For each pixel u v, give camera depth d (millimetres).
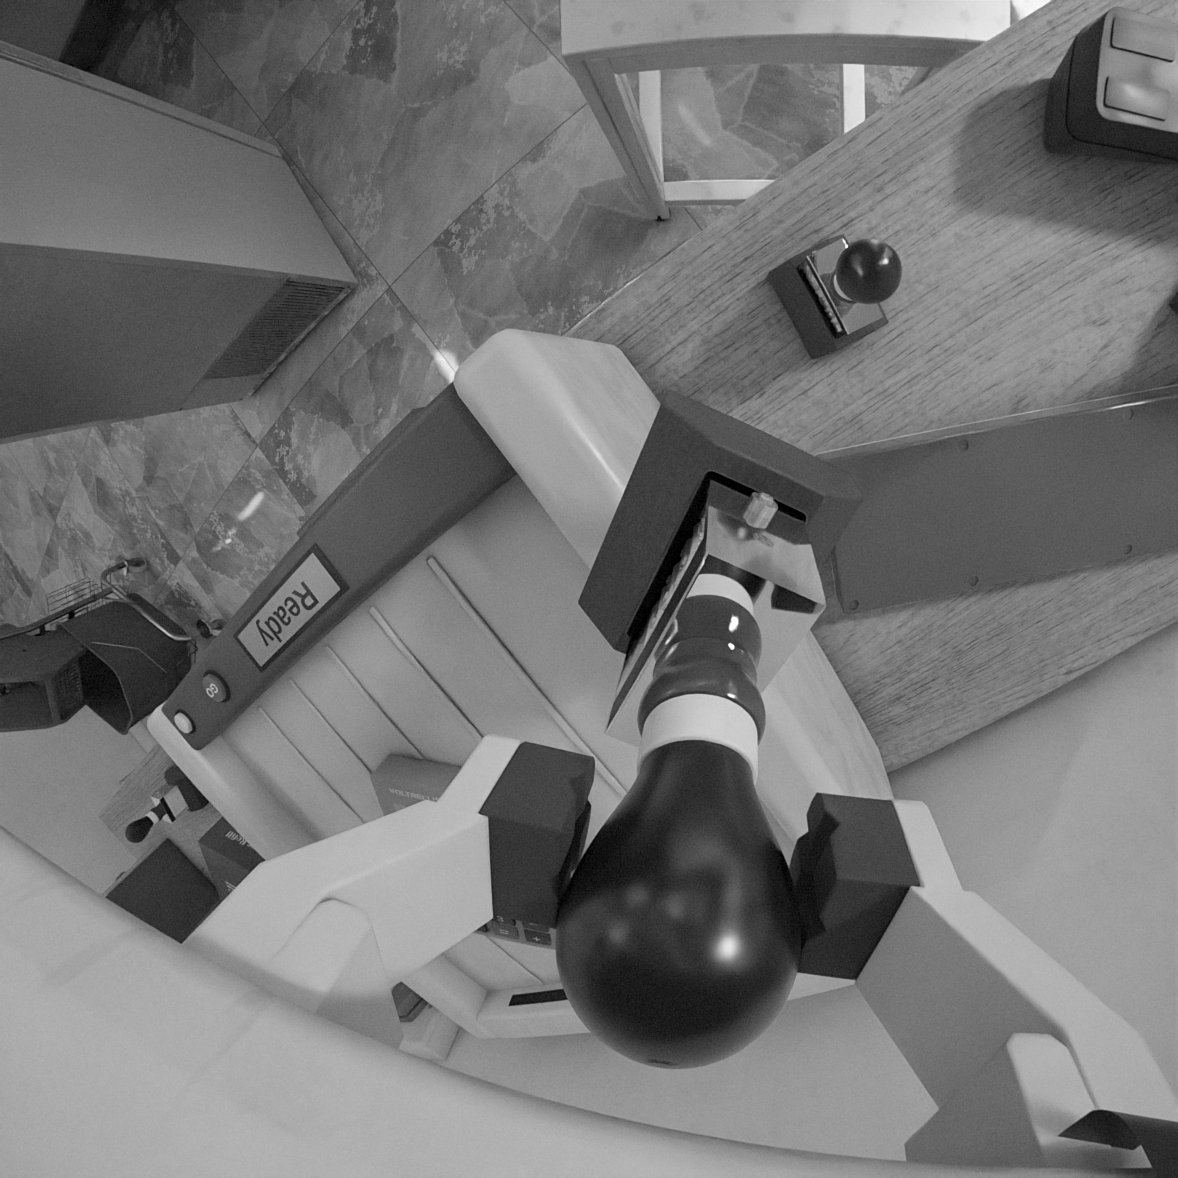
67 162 526
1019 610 344
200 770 313
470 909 59
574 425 175
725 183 797
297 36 912
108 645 1349
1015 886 278
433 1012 465
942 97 236
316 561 224
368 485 205
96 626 1372
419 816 55
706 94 838
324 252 1038
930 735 399
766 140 852
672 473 119
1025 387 290
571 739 255
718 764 71
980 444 285
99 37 953
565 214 991
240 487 1434
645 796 66
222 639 261
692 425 113
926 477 302
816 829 62
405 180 1018
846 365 316
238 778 329
